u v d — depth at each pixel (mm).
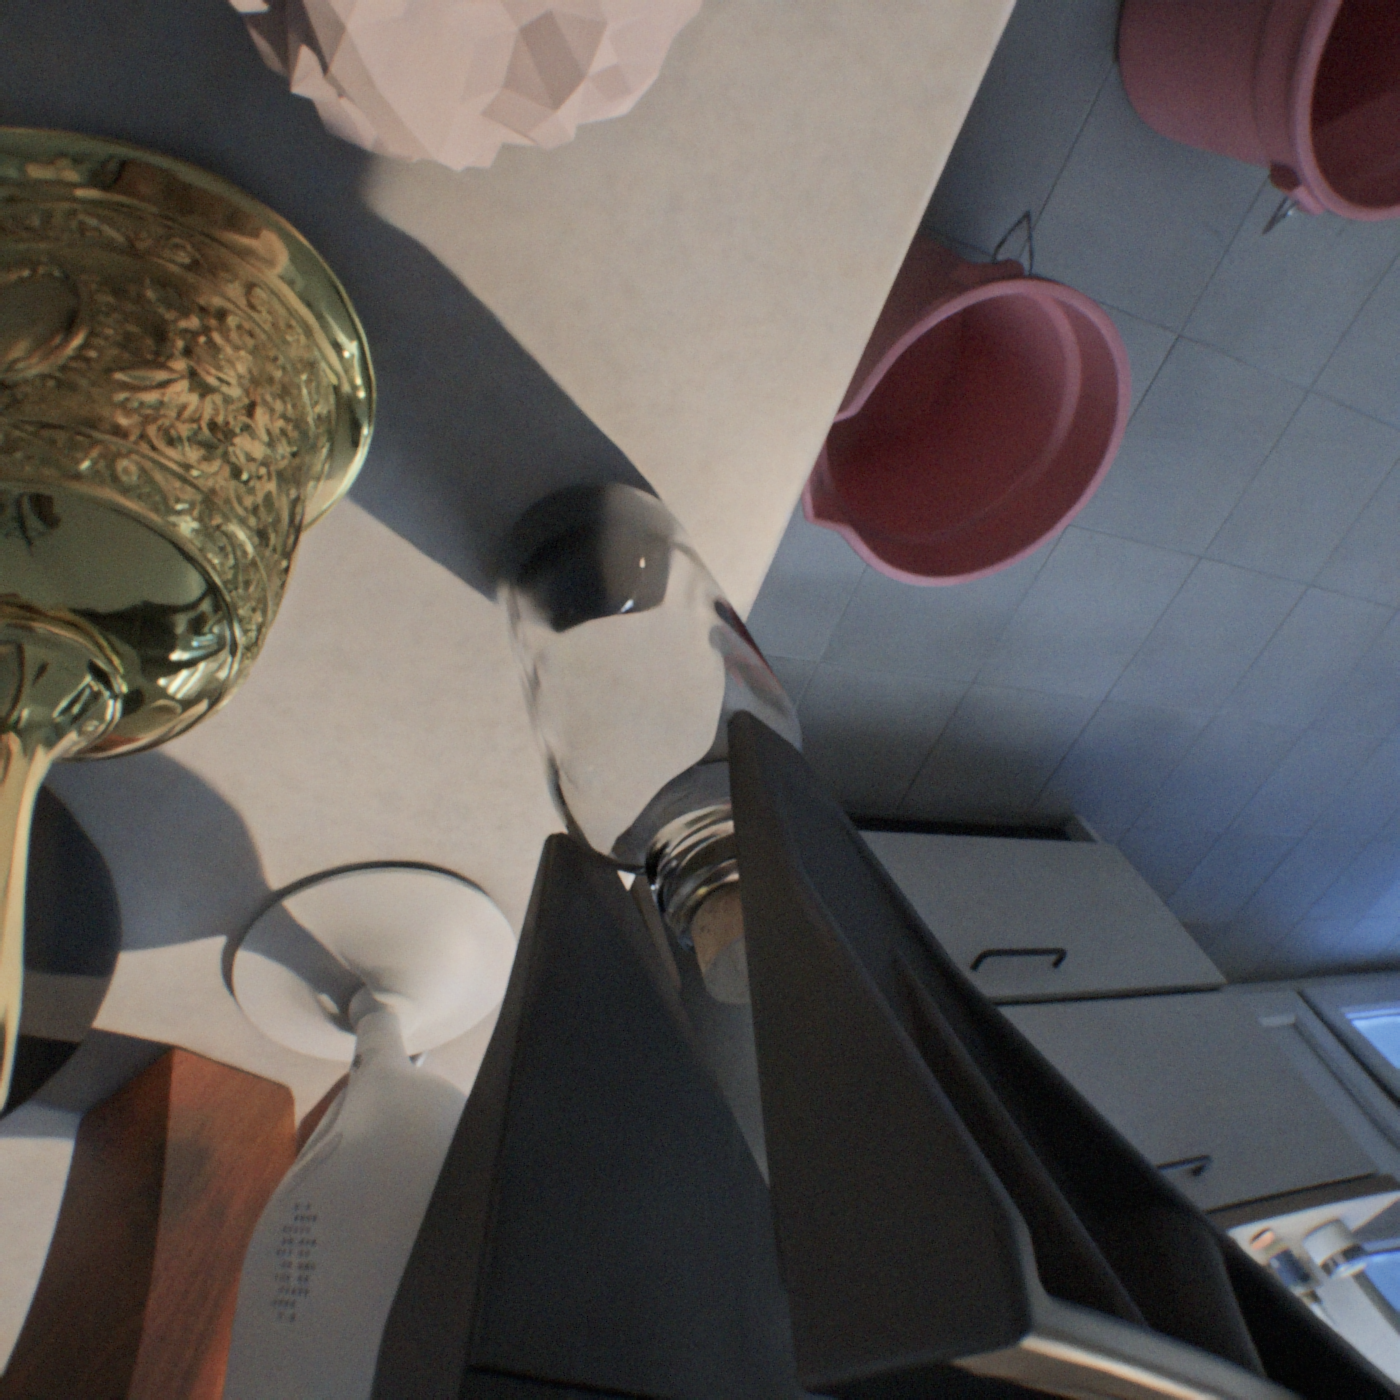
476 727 215
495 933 247
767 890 109
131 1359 193
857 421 1259
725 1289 131
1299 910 2569
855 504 1125
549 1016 131
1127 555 1566
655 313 172
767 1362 130
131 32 128
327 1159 183
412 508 180
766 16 149
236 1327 178
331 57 100
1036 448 1109
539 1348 108
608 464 187
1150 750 1910
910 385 1251
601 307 169
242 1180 236
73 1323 208
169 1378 195
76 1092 246
